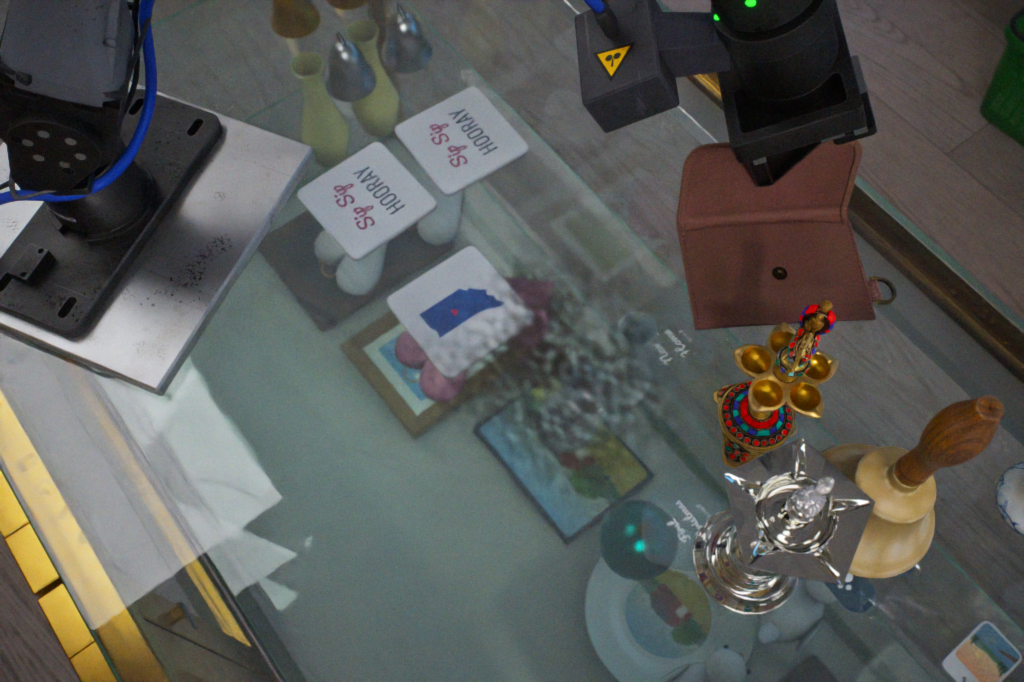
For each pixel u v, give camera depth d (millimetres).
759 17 460
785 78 500
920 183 1840
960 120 1911
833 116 496
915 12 2043
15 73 468
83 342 585
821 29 476
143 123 569
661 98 503
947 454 435
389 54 963
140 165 626
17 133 497
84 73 471
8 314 593
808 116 503
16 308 584
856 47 1997
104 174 561
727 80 536
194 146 641
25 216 626
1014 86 1795
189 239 619
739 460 557
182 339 586
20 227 622
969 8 2049
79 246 604
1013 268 1755
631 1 515
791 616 864
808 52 487
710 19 505
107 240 602
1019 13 1721
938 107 1925
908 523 498
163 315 594
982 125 1905
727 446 557
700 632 1099
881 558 527
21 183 537
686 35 501
